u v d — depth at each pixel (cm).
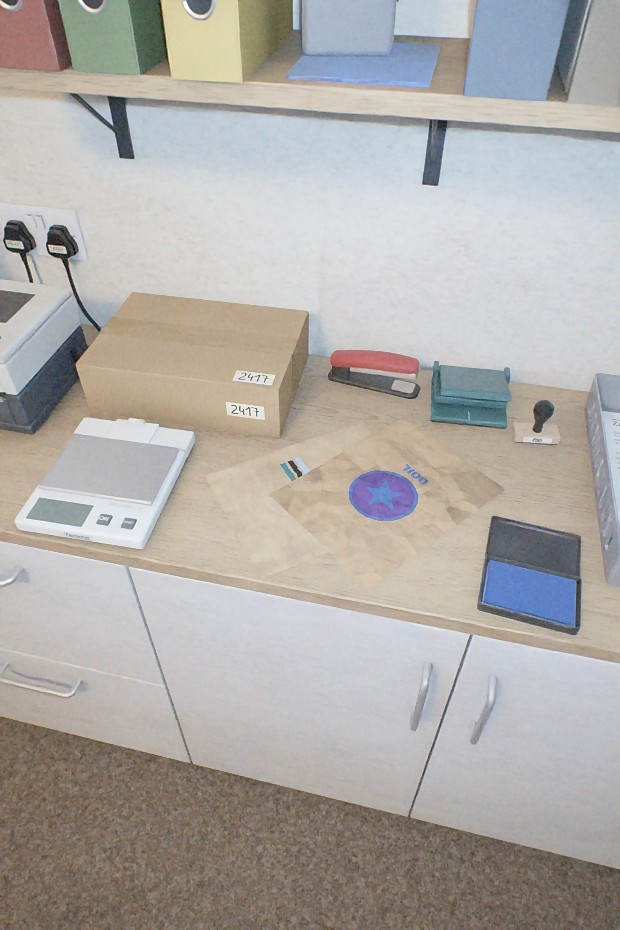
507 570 74.9
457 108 59.0
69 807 126.1
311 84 60.7
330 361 100.9
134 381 91.3
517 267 92.4
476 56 55.5
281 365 91.1
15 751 133.8
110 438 88.9
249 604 79.9
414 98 59.2
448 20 74.2
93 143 94.0
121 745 127.8
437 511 83.1
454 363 106.0
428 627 74.4
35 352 90.5
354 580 75.6
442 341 103.6
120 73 63.1
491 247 91.3
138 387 91.9
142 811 125.6
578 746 85.8
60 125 93.3
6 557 85.6
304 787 120.6
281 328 97.9
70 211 101.8
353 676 86.6
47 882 117.0
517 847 121.2
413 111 60.0
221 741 114.0
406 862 119.4
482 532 80.8
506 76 56.1
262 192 93.3
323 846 121.3
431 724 91.1
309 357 108.0
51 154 96.7
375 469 88.5
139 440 89.0
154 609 86.3
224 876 117.7
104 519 78.7
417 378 103.8
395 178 87.7
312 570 76.6
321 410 98.0
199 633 88.1
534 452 91.4
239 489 86.0
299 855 120.2
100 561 81.1
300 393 101.0
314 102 61.4
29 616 96.6
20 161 98.6
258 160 90.3
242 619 82.8
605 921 112.9
